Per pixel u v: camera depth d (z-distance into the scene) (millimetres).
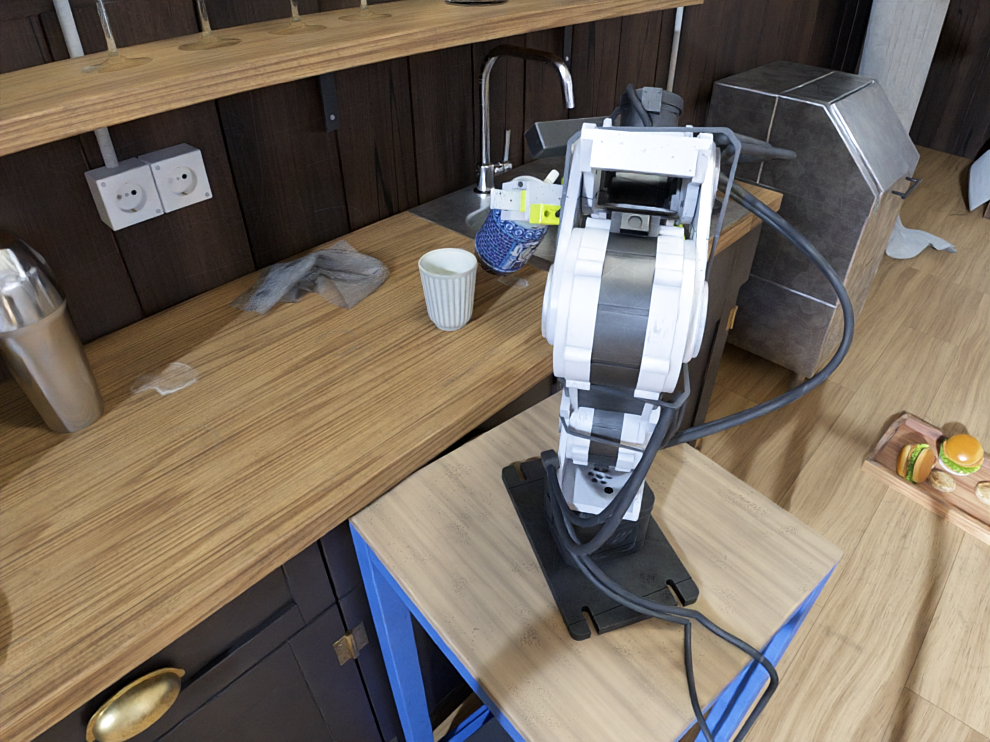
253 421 695
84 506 594
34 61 655
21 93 535
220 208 906
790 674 1344
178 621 515
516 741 511
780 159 451
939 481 1756
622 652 529
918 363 2256
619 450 516
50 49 662
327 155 1003
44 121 486
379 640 816
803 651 1387
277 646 702
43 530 569
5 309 565
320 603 723
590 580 530
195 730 649
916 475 1721
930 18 2502
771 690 522
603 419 512
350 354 795
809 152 1676
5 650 470
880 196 1635
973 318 2505
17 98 520
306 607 706
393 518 645
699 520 642
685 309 294
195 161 798
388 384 747
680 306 294
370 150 1061
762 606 561
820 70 1940
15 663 462
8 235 568
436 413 707
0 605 503
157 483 620
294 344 813
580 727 479
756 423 2003
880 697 1292
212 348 806
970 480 1781
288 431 683
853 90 1741
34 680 452
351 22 777
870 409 2053
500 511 653
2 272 554
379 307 883
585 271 300
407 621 773
